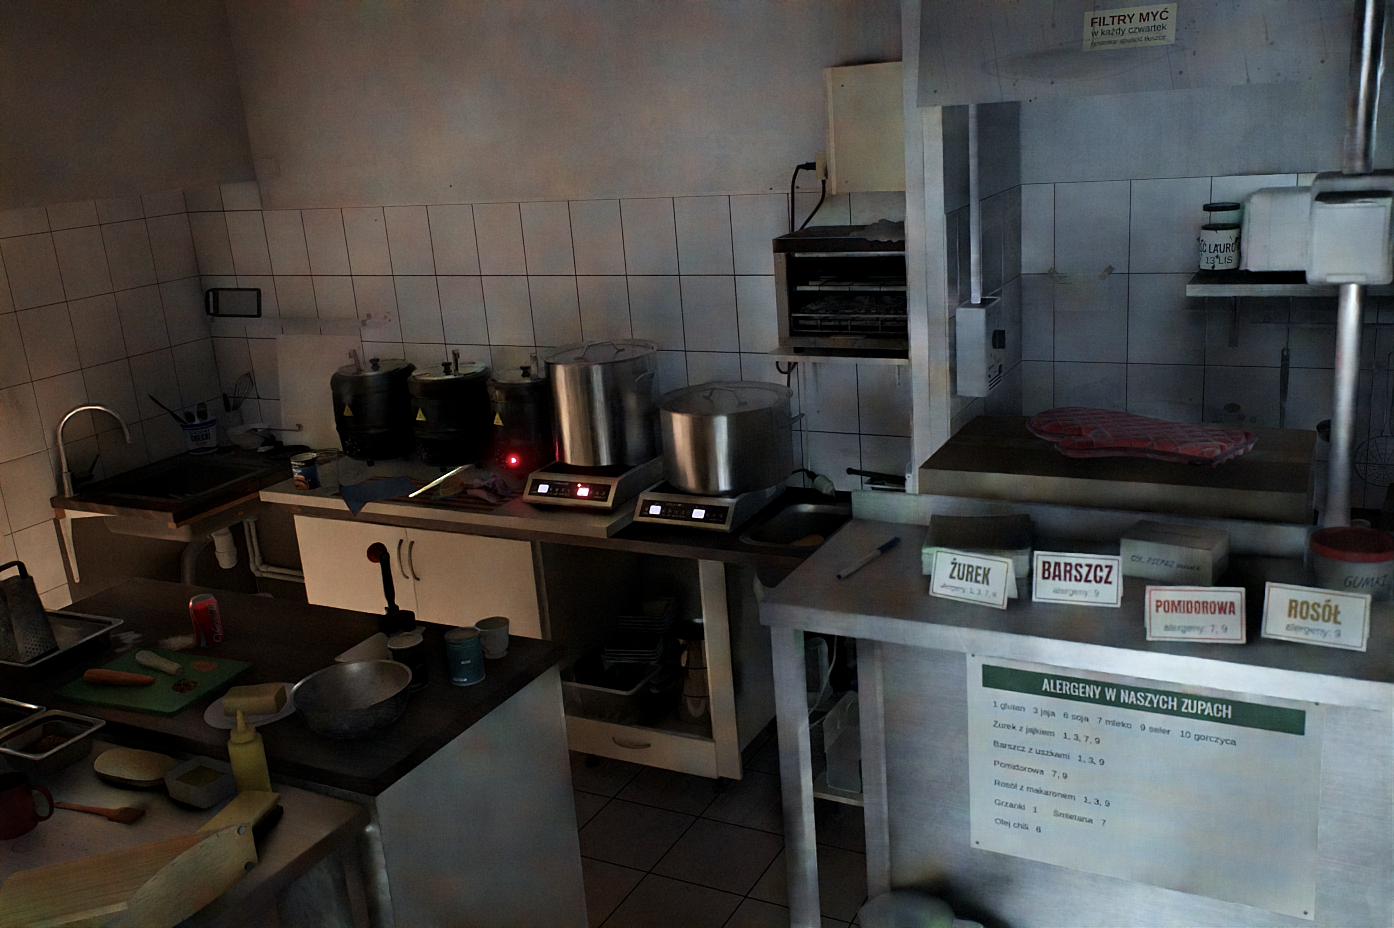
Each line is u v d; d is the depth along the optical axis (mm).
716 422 3751
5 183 4043
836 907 3452
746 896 3530
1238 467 1620
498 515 4015
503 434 4271
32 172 4119
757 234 4002
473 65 4317
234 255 5075
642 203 4161
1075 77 2555
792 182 3762
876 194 3788
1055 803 1693
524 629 4111
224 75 4751
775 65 3826
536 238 4391
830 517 3982
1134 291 3527
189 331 5172
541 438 4255
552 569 4078
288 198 4865
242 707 2721
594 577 4301
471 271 4559
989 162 3309
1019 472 1666
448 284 4623
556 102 4209
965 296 3191
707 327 4178
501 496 4159
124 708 2820
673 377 4293
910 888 1841
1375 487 3388
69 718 2760
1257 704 1532
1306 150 3245
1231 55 2422
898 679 1753
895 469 4010
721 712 3840
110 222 4829
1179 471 1623
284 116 4761
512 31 4210
